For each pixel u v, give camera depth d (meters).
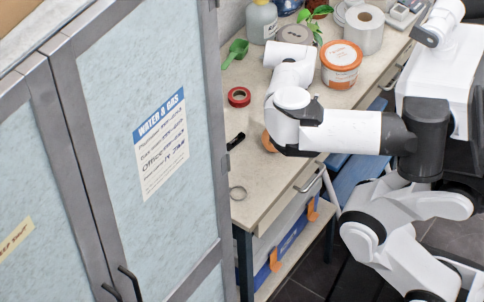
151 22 1.282
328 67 2.210
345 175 2.872
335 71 2.213
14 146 1.135
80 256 1.417
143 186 1.493
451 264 2.507
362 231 2.286
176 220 1.672
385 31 2.422
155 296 1.751
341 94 2.266
